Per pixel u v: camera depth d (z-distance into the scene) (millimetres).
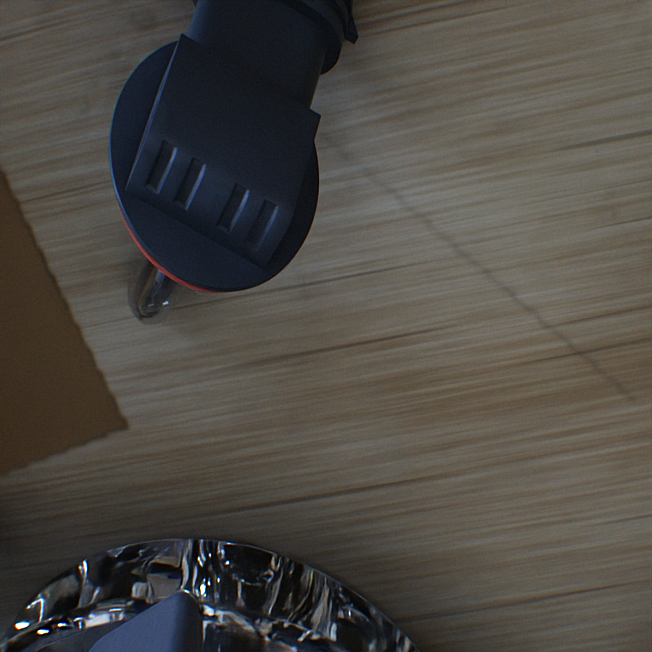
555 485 291
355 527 299
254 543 303
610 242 266
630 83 253
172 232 233
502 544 298
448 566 302
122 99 236
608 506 292
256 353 283
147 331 282
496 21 250
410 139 261
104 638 163
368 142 261
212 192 226
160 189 229
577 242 267
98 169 268
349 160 263
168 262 231
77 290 280
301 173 229
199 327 281
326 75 256
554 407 283
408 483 293
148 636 159
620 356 277
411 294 274
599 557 298
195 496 299
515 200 264
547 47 251
